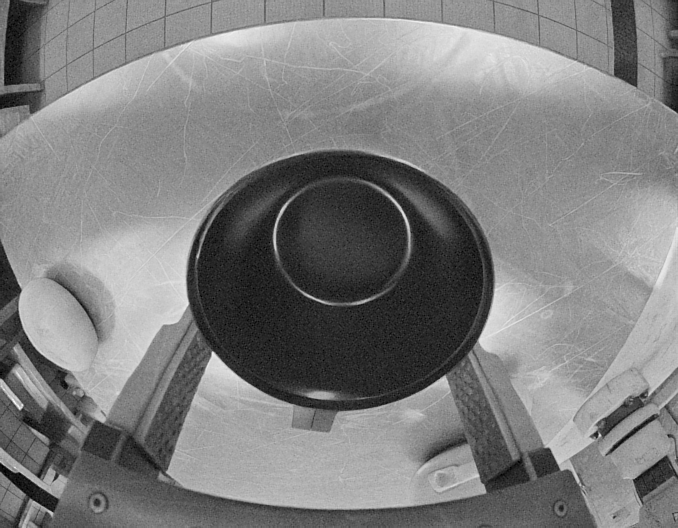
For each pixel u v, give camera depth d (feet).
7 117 1.480
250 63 0.310
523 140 0.367
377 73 0.326
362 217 0.425
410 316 0.433
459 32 0.289
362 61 0.317
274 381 0.359
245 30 0.283
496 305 0.525
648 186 0.386
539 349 0.601
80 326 0.467
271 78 0.324
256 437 0.774
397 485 1.028
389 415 0.703
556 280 0.500
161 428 0.190
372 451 0.820
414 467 0.917
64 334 0.425
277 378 0.365
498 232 0.447
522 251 0.466
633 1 1.490
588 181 0.394
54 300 0.420
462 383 0.321
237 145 0.370
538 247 0.462
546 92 0.324
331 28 0.291
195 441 0.824
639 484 0.701
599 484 3.321
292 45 0.301
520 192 0.411
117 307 0.515
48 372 3.597
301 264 0.462
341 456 0.838
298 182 0.378
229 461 0.900
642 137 0.336
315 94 0.340
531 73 0.311
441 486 0.664
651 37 1.733
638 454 0.802
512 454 0.203
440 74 0.324
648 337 0.985
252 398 0.661
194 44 0.284
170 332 0.269
